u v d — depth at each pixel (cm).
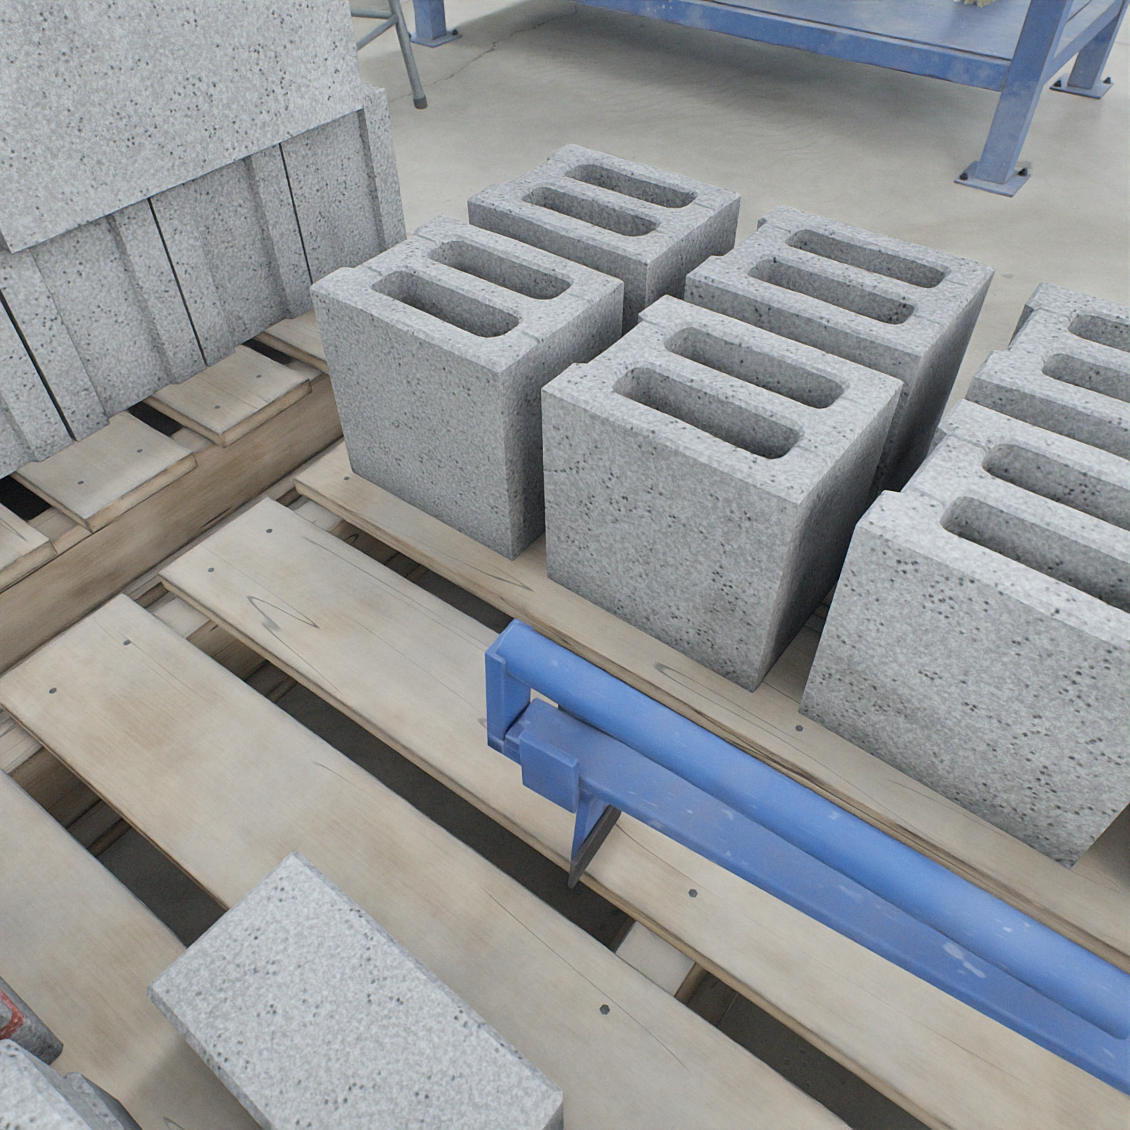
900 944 42.4
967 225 143.3
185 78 77.5
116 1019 50.8
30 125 69.5
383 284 70.8
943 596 50.1
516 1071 43.4
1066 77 186.6
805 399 63.0
